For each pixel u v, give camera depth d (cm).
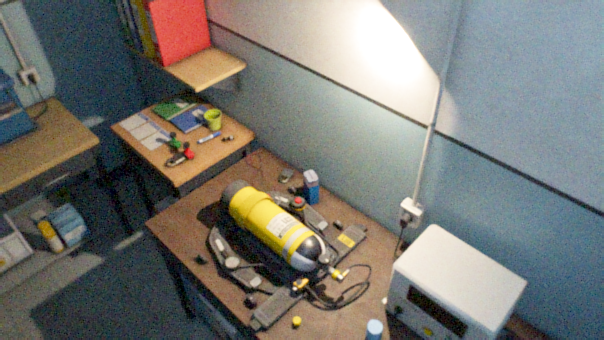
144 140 237.8
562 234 136.4
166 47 206.8
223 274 184.0
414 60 143.6
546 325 160.4
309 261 170.7
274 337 163.7
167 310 267.4
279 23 181.8
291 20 175.7
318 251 172.2
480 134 139.8
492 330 133.3
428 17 132.0
